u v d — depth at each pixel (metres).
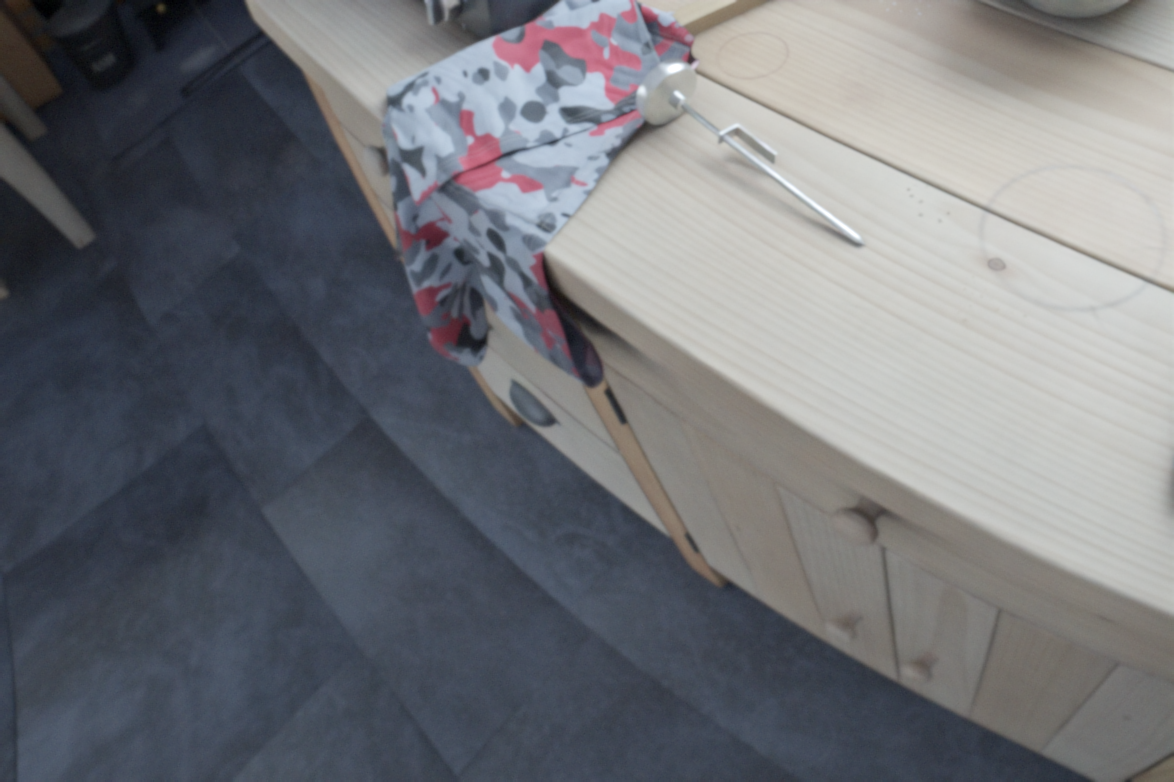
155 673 1.017
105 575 1.114
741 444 0.682
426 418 1.409
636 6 0.779
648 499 1.070
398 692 0.997
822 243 0.612
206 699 0.990
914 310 0.566
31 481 1.232
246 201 1.806
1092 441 0.485
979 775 0.935
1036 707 0.731
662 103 0.686
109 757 0.963
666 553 1.239
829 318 0.564
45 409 1.332
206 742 0.958
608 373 0.797
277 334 1.519
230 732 0.962
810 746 0.979
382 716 0.971
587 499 1.310
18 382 1.377
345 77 0.761
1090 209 0.625
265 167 1.898
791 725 1.007
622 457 0.996
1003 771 0.937
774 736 0.992
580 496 1.313
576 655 1.080
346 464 1.308
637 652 1.094
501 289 0.698
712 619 1.149
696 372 0.552
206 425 1.325
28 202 1.760
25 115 1.918
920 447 0.489
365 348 1.519
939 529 0.478
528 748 0.952
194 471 1.246
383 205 1.060
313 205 1.809
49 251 1.636
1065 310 0.560
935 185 0.652
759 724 1.007
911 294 0.576
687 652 1.101
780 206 0.639
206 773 0.937
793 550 0.798
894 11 0.810
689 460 0.809
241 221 1.755
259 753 0.944
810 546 0.754
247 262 1.661
